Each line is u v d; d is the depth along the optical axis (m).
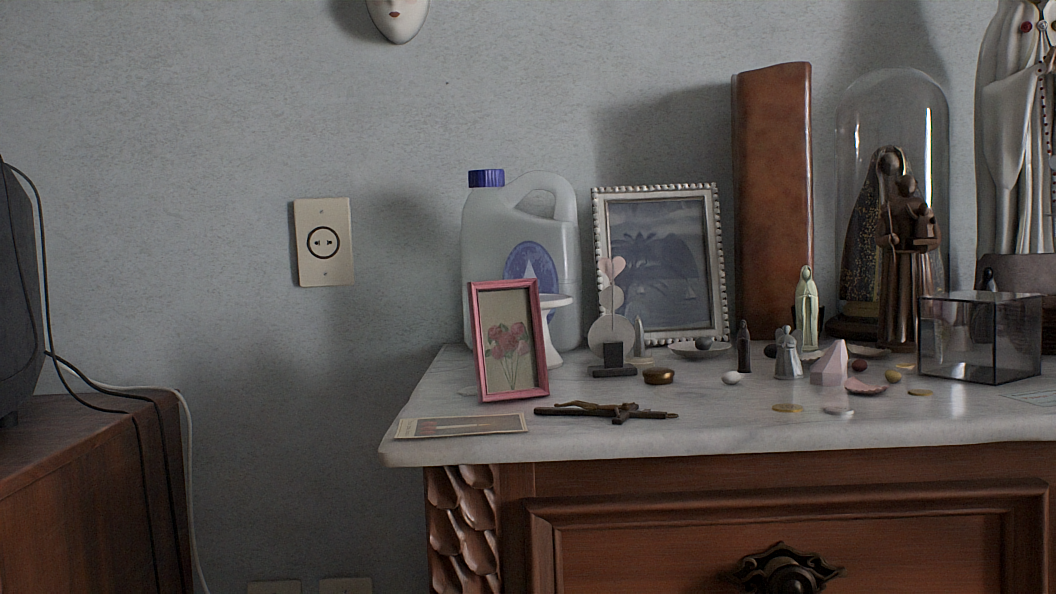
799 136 1.099
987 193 1.122
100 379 1.252
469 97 1.214
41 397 1.216
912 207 0.990
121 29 1.208
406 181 1.225
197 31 1.208
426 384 0.934
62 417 1.083
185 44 1.210
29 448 0.937
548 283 1.083
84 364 1.250
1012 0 1.090
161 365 1.250
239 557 1.274
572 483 0.748
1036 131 1.086
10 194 1.039
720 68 1.209
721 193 1.224
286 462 1.261
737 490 0.741
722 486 0.747
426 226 1.230
